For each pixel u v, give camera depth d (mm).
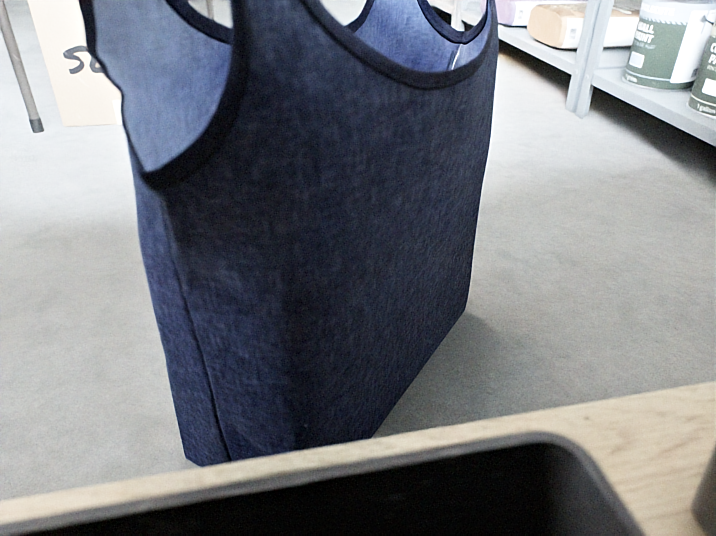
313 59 328
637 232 992
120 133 1380
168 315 450
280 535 272
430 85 398
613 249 943
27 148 1294
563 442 281
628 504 324
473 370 699
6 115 1485
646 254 930
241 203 345
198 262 386
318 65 331
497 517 301
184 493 255
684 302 820
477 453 276
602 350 732
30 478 565
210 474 339
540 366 706
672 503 325
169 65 400
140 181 371
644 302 820
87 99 1388
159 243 397
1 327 760
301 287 385
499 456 281
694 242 964
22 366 698
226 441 509
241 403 459
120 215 1028
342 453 352
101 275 866
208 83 439
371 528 284
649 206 1076
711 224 1018
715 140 1086
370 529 284
